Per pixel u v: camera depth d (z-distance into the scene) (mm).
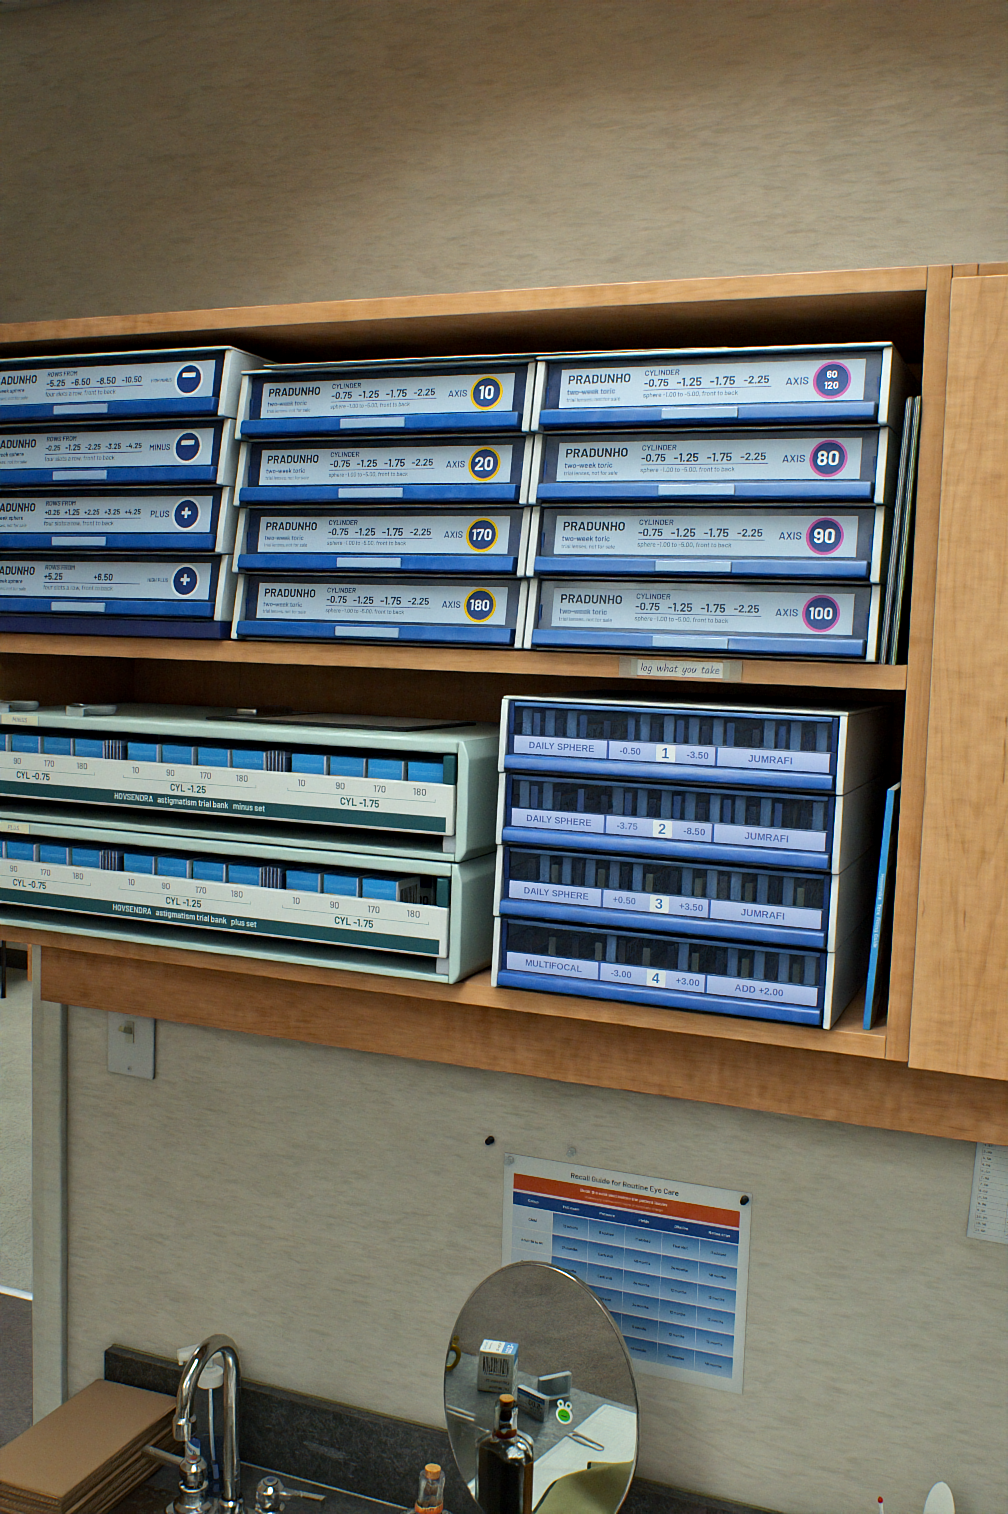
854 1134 1515
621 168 1541
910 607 1215
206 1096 1816
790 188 1476
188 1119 1828
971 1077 1314
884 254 1446
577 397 1254
